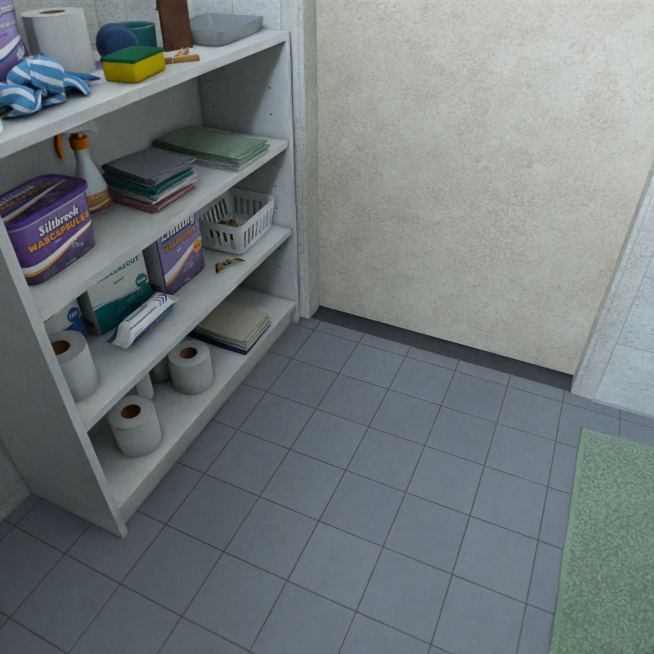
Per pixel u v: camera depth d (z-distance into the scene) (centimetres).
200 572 111.1
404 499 125.0
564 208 130.6
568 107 117.8
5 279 76.2
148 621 103.2
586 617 103.1
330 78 136.5
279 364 160.5
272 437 139.1
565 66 113.5
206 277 134.8
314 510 122.7
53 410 94.1
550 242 136.9
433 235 149.7
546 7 108.9
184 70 96.0
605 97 113.7
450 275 154.6
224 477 129.5
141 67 89.0
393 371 158.3
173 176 109.7
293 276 164.5
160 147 129.0
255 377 156.2
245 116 140.0
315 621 103.6
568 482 128.4
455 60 122.0
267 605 106.0
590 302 141.4
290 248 158.8
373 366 160.0
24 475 120.9
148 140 129.4
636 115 113.1
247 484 128.0
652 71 107.4
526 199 133.3
